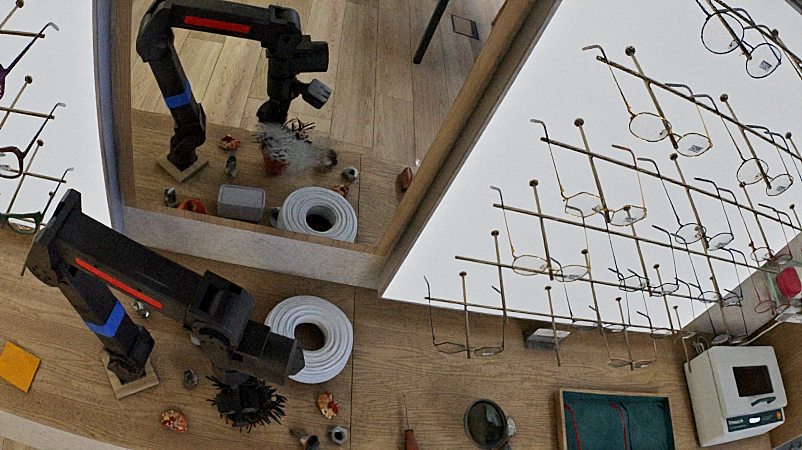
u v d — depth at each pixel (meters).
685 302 1.167
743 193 0.847
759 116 0.698
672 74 0.652
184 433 0.865
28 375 0.798
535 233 0.936
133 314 0.957
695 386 1.258
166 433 0.852
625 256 1.000
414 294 1.095
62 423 0.782
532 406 1.126
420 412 1.042
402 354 1.106
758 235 0.954
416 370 1.094
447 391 1.087
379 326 1.127
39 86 0.643
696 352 1.382
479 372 1.137
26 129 0.707
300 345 0.763
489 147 0.771
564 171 0.810
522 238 0.947
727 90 0.664
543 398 1.146
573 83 0.675
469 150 0.775
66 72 0.630
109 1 0.597
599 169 0.805
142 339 0.801
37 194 0.833
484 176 0.820
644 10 0.576
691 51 0.618
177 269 0.598
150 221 0.984
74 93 0.662
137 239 1.032
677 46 0.614
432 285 1.068
